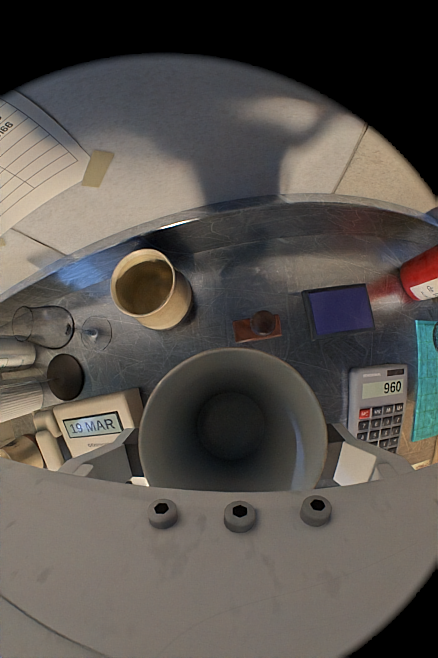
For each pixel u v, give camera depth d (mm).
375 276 197
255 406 179
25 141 67
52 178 111
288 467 81
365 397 211
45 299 326
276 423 122
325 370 239
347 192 128
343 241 204
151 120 77
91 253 226
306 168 113
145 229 204
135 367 314
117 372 324
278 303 247
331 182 121
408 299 181
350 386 225
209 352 77
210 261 263
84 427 288
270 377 80
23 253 201
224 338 273
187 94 55
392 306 194
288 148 94
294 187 143
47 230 176
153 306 285
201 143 101
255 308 256
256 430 180
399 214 111
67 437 305
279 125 72
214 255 261
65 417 294
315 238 217
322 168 106
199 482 103
